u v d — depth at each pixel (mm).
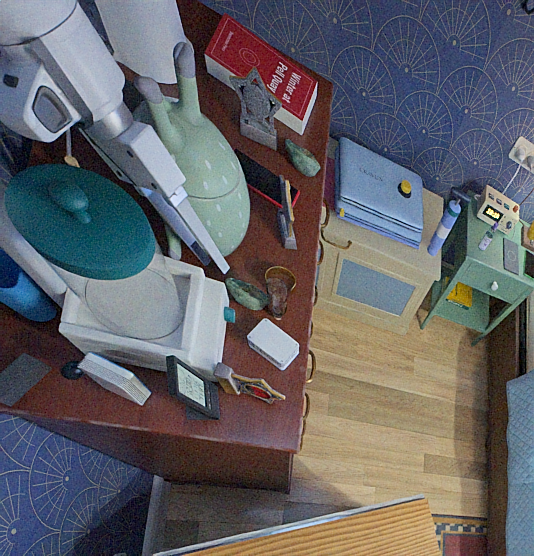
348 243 1333
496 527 1905
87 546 877
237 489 1505
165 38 620
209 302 604
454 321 1924
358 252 1405
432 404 1997
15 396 520
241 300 660
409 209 1352
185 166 489
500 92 1207
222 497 1477
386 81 1191
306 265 752
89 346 533
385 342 1903
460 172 1476
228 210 555
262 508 1542
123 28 593
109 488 957
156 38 612
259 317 697
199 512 1434
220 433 645
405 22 1052
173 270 574
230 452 806
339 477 1711
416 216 1365
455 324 2132
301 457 1640
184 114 476
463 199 1255
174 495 1402
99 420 568
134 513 1128
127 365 593
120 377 518
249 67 711
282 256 731
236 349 672
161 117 442
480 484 2091
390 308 1739
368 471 1781
